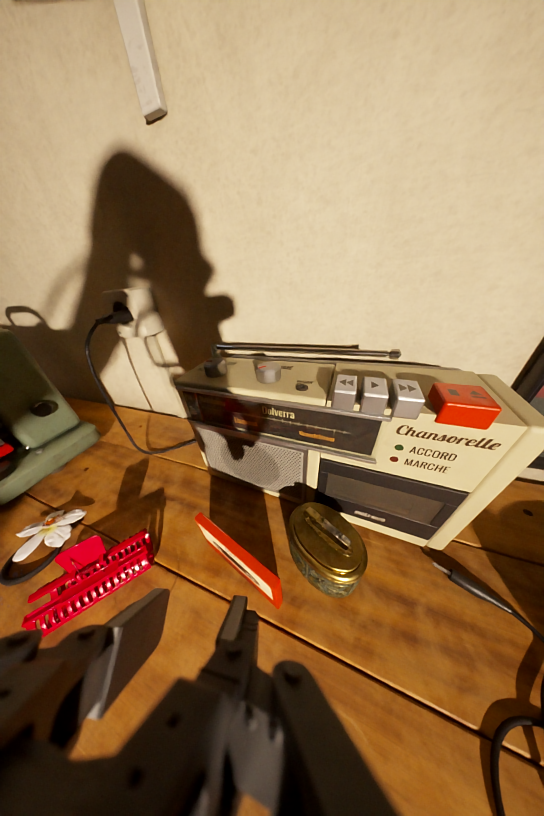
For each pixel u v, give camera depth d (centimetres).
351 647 16.7
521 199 15.9
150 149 22.4
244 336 31.1
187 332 34.5
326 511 20.4
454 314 21.1
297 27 15.2
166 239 27.2
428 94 14.8
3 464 30.7
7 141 27.4
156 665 16.9
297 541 18.9
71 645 6.3
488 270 18.6
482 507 16.1
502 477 14.2
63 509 30.0
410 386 14.6
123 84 20.3
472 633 16.7
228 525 25.8
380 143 16.8
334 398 15.6
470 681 14.9
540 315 19.0
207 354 35.6
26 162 28.1
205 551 23.6
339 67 15.5
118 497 30.8
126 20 17.2
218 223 24.0
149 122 21.2
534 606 17.6
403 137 16.2
